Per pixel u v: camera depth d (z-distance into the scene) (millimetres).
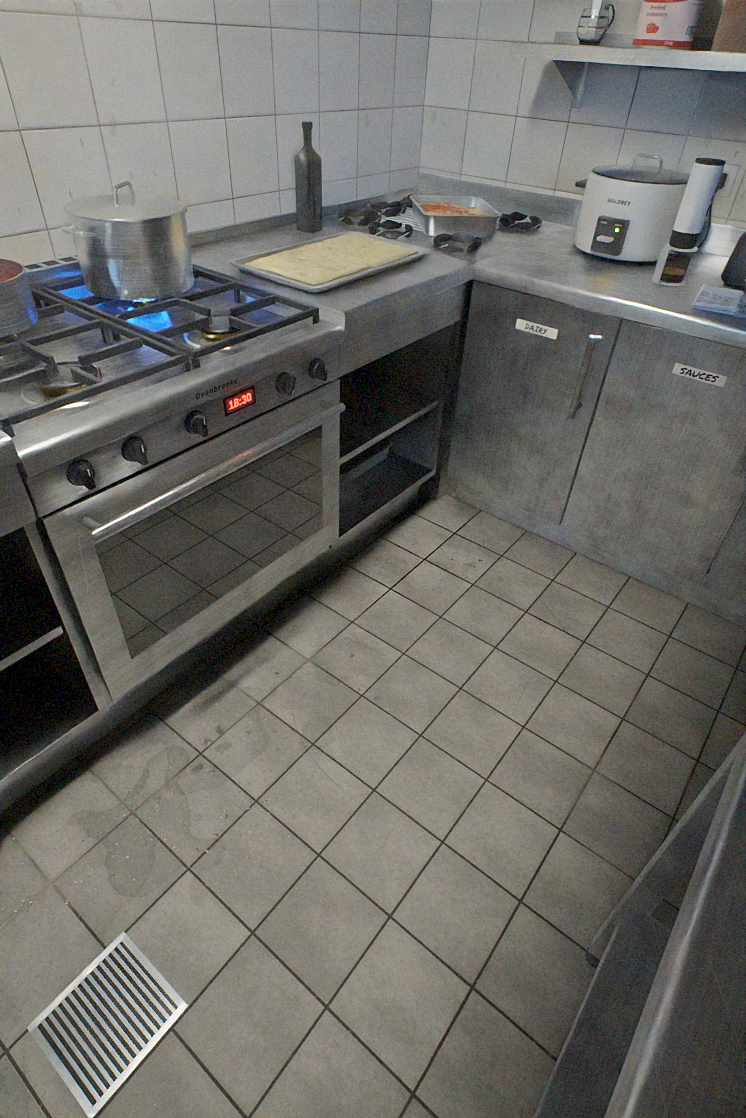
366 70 2086
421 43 2231
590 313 1694
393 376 2198
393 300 1584
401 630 1908
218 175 1818
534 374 1885
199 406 1247
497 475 2159
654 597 2074
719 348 1543
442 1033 1141
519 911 1306
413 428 2260
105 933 1242
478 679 1775
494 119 2246
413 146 2428
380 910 1295
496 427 2063
